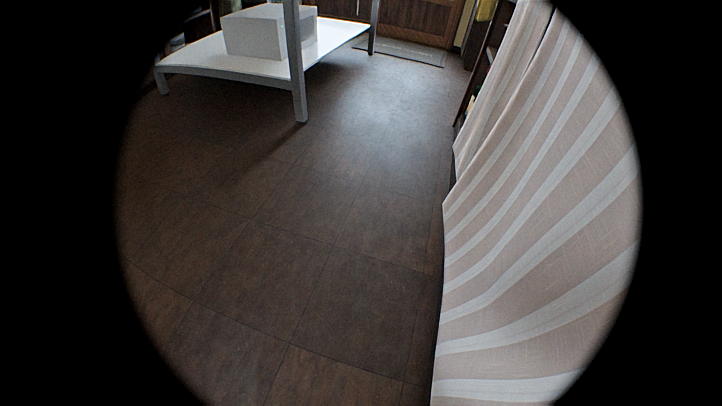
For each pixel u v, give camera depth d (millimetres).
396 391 518
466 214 594
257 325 574
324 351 558
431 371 528
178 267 634
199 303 582
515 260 316
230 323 565
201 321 555
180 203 777
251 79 1023
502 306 327
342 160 1020
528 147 384
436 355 469
